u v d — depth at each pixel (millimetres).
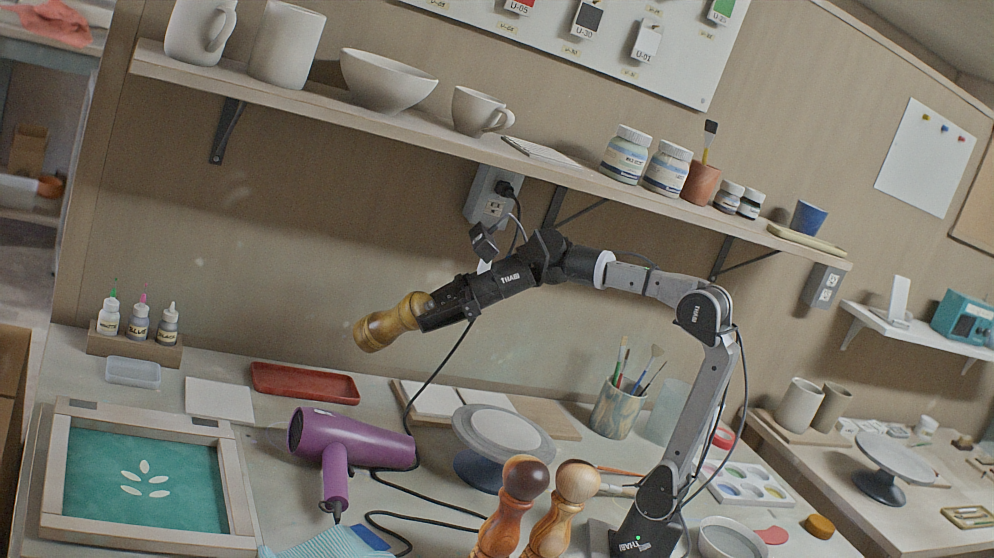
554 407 1658
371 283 1456
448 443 1393
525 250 1230
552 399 1723
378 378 1525
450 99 1371
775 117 1654
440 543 1117
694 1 1453
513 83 1402
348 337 1482
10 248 2979
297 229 1360
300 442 1138
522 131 1447
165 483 973
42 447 939
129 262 1265
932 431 2242
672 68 1494
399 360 1545
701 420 1137
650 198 1365
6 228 3123
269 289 1384
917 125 1834
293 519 1045
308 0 1210
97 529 820
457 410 1336
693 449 1151
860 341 2077
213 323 1368
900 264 2018
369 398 1439
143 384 1195
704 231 1703
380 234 1424
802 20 1580
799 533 1516
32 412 1011
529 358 1661
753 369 1944
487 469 1315
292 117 1278
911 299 2100
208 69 1055
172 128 1208
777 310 1892
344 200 1372
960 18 4044
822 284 1854
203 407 1192
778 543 1441
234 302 1368
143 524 885
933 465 2064
